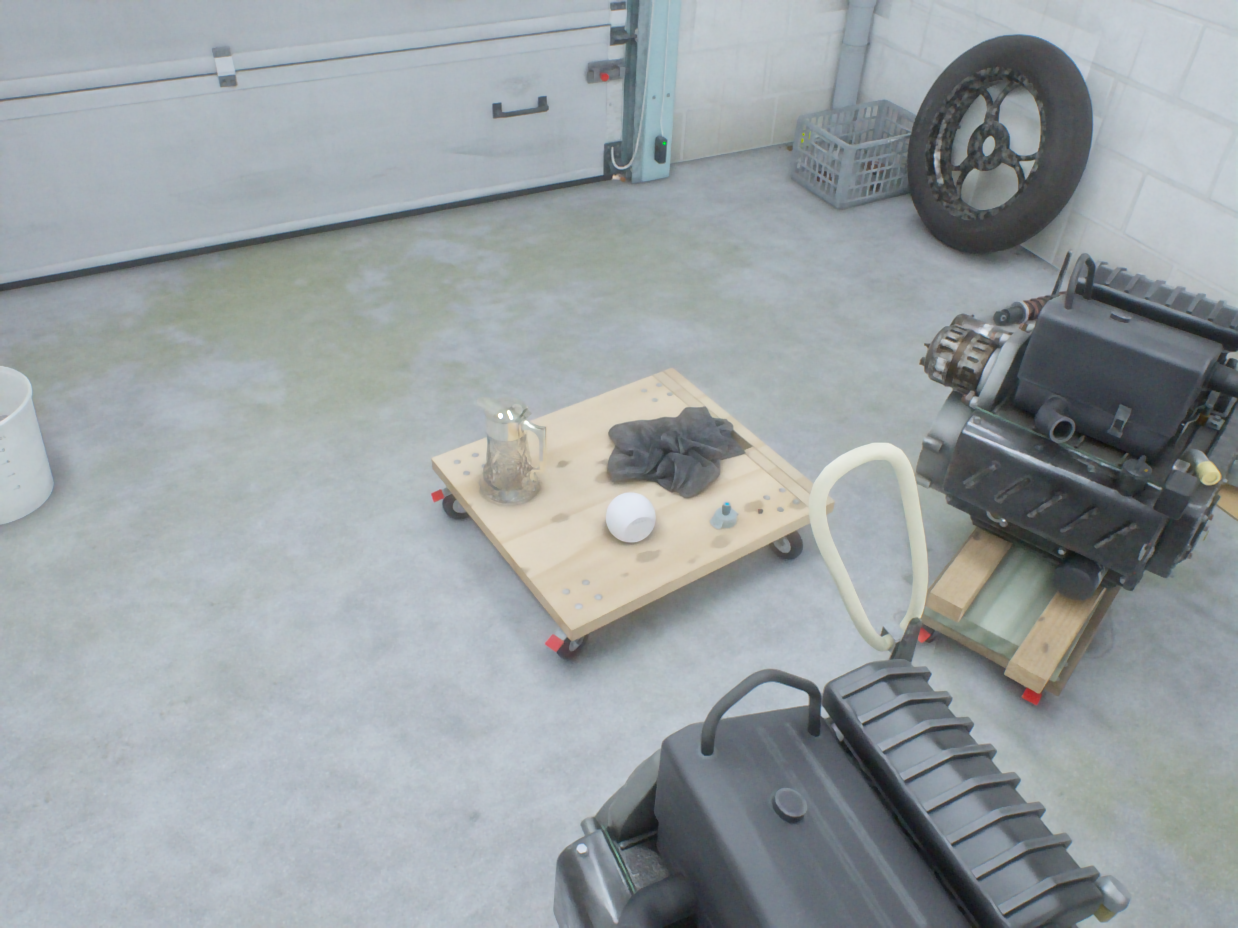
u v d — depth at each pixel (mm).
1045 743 1839
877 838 942
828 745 1024
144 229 2998
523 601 2070
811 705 1005
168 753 1776
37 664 1917
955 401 1957
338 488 2321
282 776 1747
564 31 3208
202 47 2776
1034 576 1983
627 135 3586
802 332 2881
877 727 1021
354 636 1989
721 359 2766
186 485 2315
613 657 1965
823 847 913
